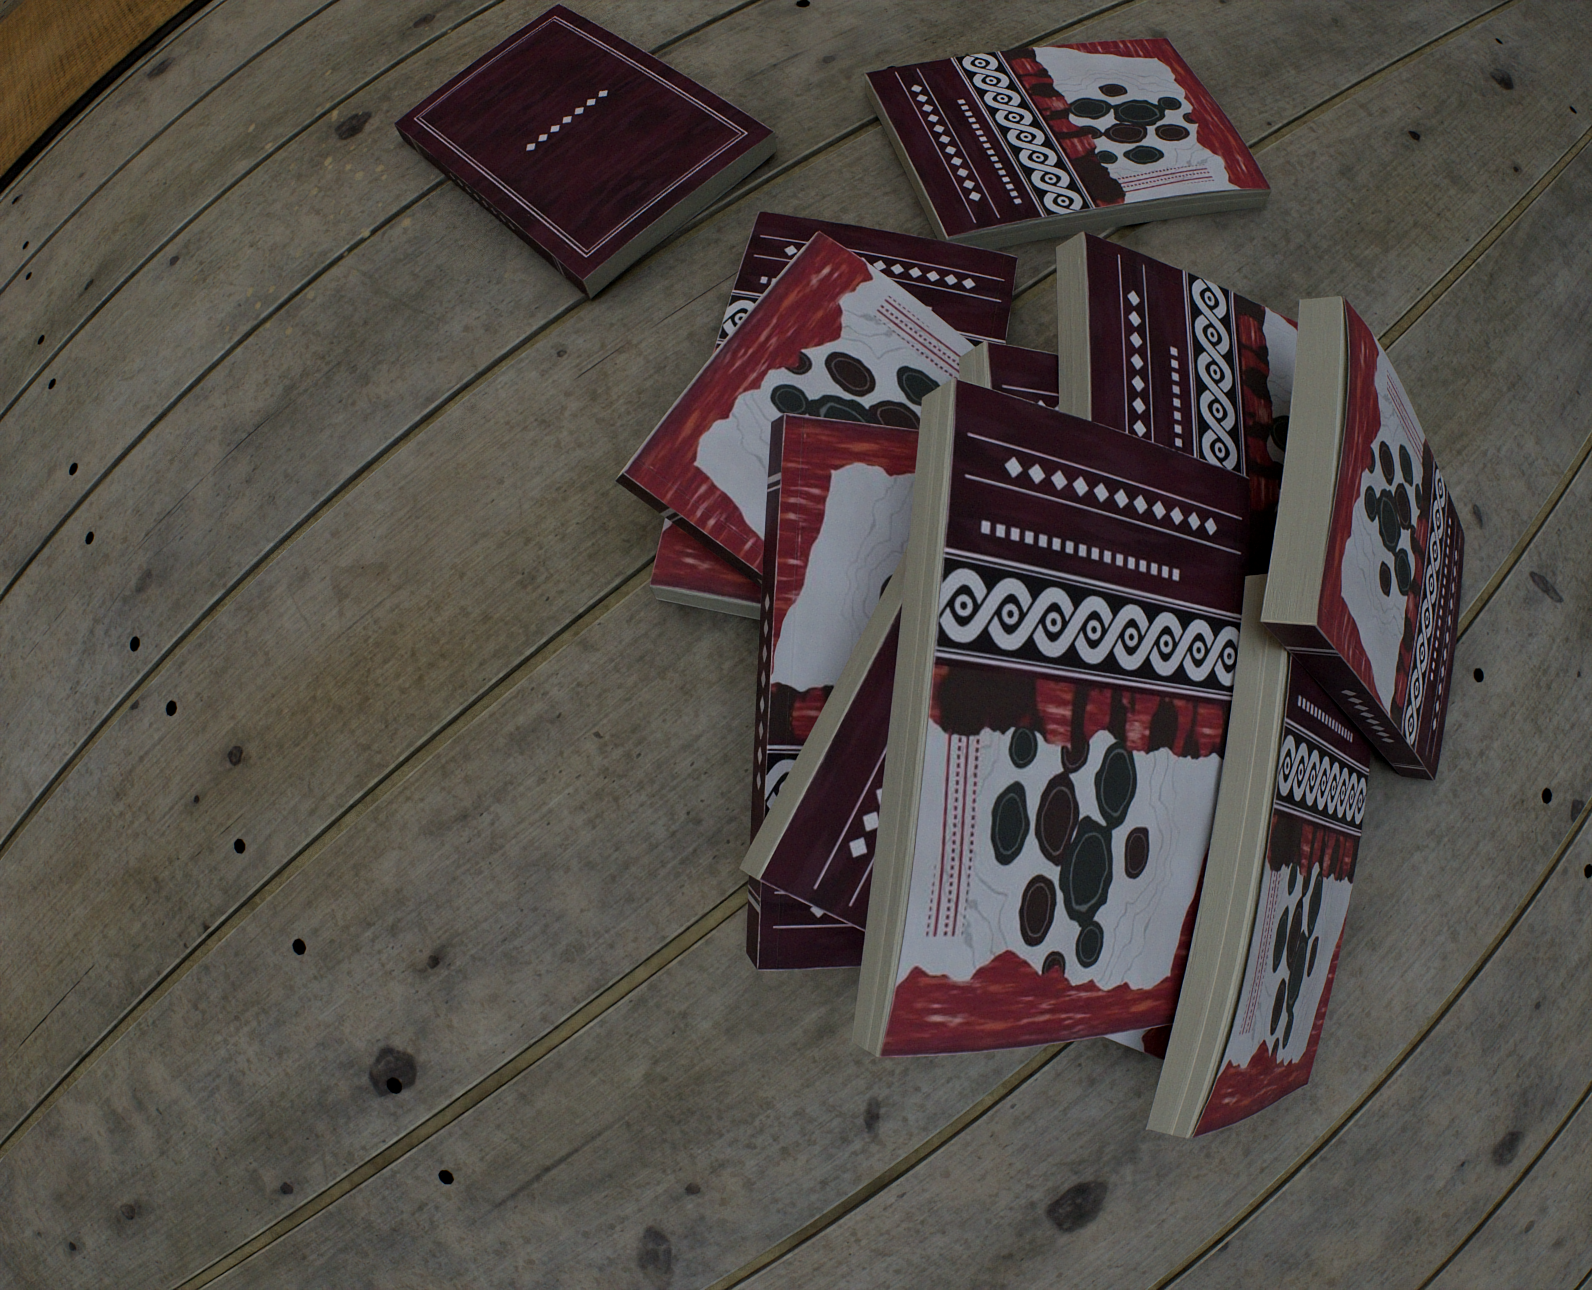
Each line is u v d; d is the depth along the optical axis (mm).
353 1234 365
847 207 473
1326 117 496
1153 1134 377
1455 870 399
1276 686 307
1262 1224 364
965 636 275
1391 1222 360
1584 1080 369
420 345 460
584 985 395
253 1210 365
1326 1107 376
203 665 425
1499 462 443
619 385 452
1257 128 491
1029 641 284
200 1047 384
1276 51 509
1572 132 510
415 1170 374
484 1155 377
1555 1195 354
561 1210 371
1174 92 471
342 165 491
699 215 473
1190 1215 368
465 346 459
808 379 365
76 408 462
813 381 365
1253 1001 295
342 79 510
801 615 343
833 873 281
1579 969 384
